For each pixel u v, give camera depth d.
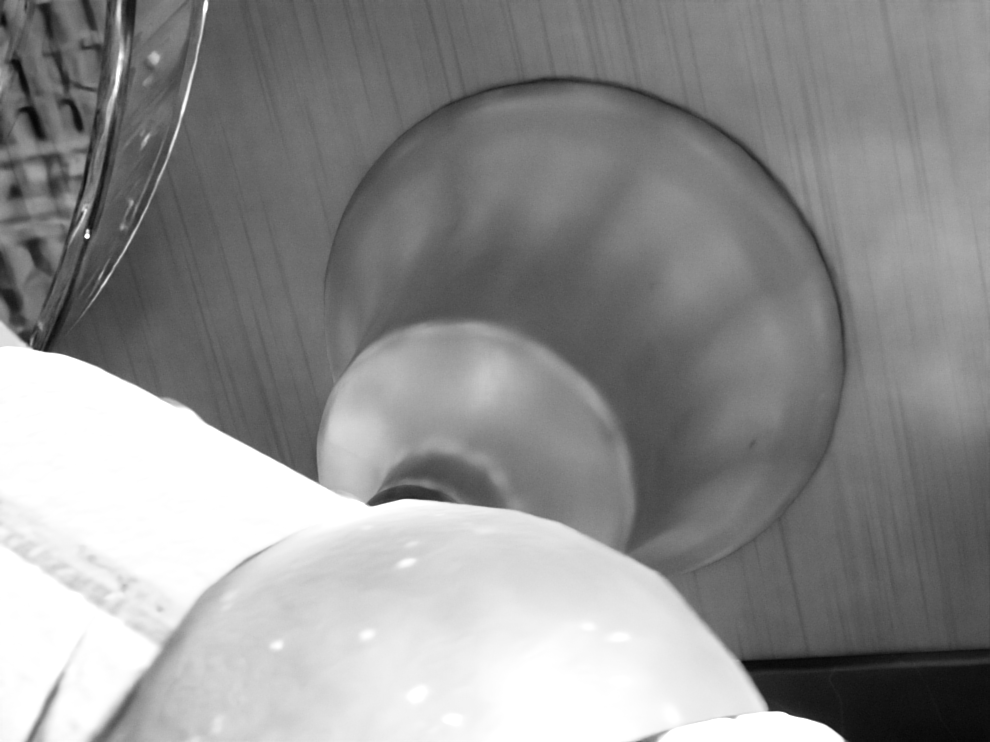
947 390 0.280
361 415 0.246
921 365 0.279
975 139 0.265
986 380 0.277
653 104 0.274
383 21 0.285
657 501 0.255
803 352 0.275
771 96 0.271
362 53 0.288
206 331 0.315
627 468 0.242
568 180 0.268
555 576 0.056
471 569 0.055
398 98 0.289
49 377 0.068
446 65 0.285
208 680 0.054
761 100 0.272
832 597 0.298
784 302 0.272
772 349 0.272
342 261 0.293
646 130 0.272
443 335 0.241
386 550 0.056
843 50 0.266
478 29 0.281
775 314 0.272
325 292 0.300
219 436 0.067
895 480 0.287
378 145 0.293
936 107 0.265
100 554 0.060
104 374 0.070
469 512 0.059
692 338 0.261
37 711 0.058
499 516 0.059
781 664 0.302
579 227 0.262
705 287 0.265
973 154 0.266
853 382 0.284
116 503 0.062
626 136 0.271
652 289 0.260
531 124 0.275
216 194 0.305
